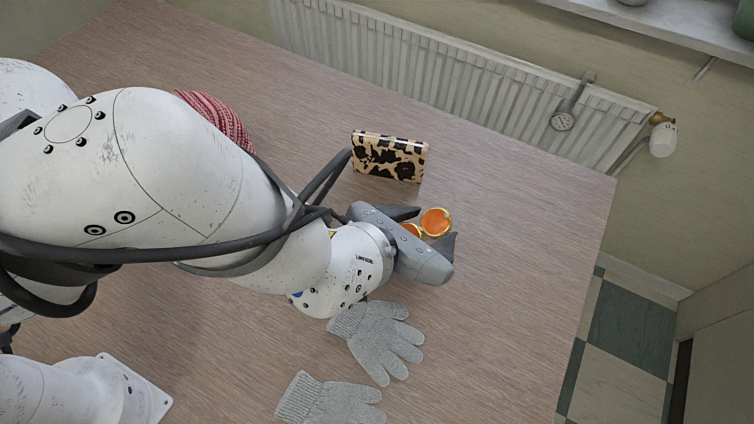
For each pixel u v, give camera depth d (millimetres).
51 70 844
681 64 847
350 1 1040
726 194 1016
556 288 618
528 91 981
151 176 179
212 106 617
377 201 693
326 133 772
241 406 521
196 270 244
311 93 829
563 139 1030
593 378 1250
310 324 579
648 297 1395
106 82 829
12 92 229
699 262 1224
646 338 1320
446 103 1125
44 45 1229
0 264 175
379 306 590
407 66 1099
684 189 1063
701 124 918
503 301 605
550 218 684
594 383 1242
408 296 605
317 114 798
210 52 888
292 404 518
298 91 831
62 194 170
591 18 791
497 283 620
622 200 1189
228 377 538
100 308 583
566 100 950
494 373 550
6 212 171
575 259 645
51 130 176
